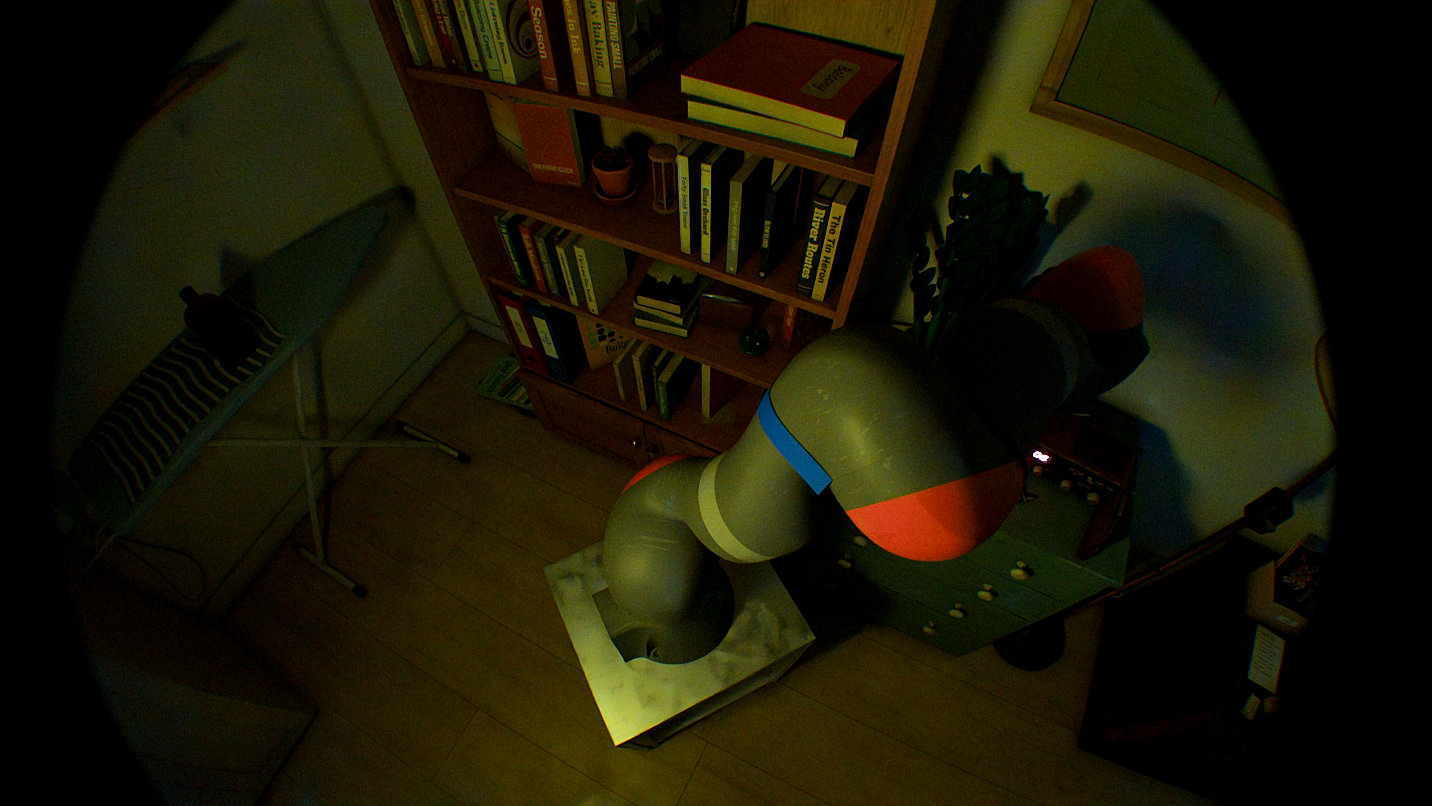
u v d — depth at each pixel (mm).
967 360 522
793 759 1541
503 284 1414
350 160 1573
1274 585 1112
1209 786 1342
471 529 1919
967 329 536
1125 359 612
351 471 2045
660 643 1023
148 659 1059
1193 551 1038
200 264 1299
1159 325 973
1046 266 1006
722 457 613
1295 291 766
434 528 1923
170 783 1091
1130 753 1416
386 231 1809
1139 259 900
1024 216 953
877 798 1480
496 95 1078
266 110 1279
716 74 775
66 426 1095
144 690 980
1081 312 612
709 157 882
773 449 513
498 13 788
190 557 1554
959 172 821
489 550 1879
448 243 1940
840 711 1604
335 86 1420
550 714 1614
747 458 542
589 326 1558
